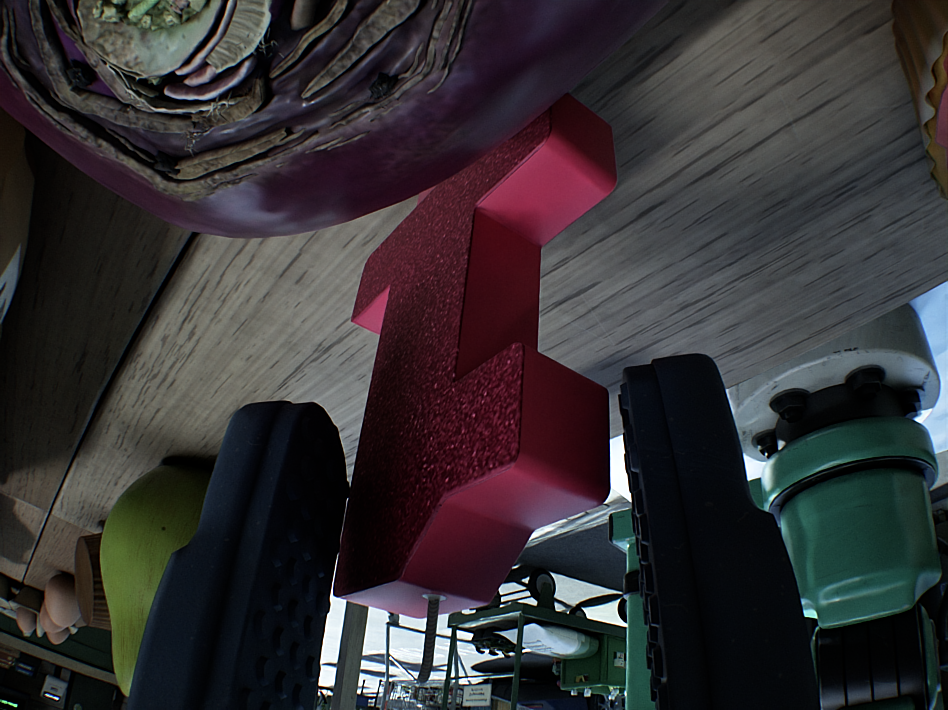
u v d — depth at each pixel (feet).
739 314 0.504
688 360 0.230
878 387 1.078
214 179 0.178
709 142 0.376
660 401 0.219
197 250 0.495
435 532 0.228
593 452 0.223
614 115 0.369
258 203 0.193
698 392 0.216
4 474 1.048
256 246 0.486
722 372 0.571
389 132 0.166
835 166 0.375
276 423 0.248
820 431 1.068
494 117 0.176
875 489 0.981
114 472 0.921
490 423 0.220
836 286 0.465
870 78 0.318
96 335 0.608
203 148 0.173
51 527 1.307
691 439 0.203
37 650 5.269
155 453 0.835
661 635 0.166
